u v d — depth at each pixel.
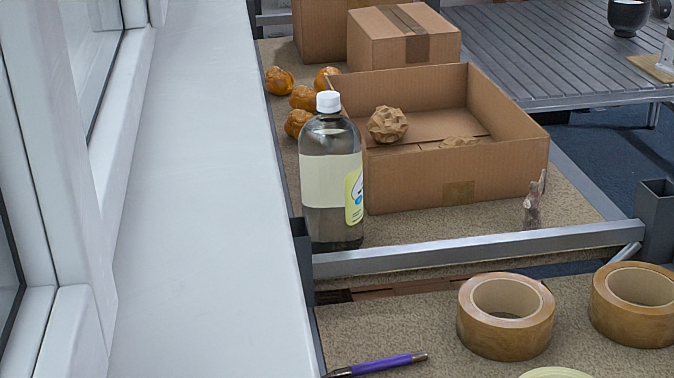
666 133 3.982
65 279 0.430
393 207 1.140
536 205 1.042
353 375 0.812
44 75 0.376
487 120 1.378
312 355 0.521
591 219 1.110
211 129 0.869
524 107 2.589
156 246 0.650
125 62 0.935
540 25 3.282
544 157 1.149
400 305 0.944
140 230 0.675
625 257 1.014
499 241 0.970
